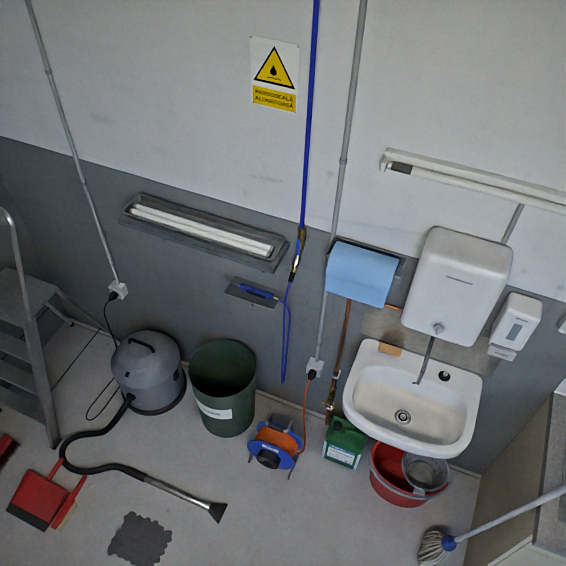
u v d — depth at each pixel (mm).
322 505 2531
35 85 1885
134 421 2801
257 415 2836
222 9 1396
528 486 1861
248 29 1409
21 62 1828
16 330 2825
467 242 1561
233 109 1619
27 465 2623
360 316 2101
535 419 2064
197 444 2723
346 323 2102
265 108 1570
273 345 2528
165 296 2598
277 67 1454
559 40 1126
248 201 1882
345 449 2512
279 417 2831
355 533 2447
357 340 2226
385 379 2136
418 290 1651
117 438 2736
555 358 1837
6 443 2584
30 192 2406
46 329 3069
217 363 2730
